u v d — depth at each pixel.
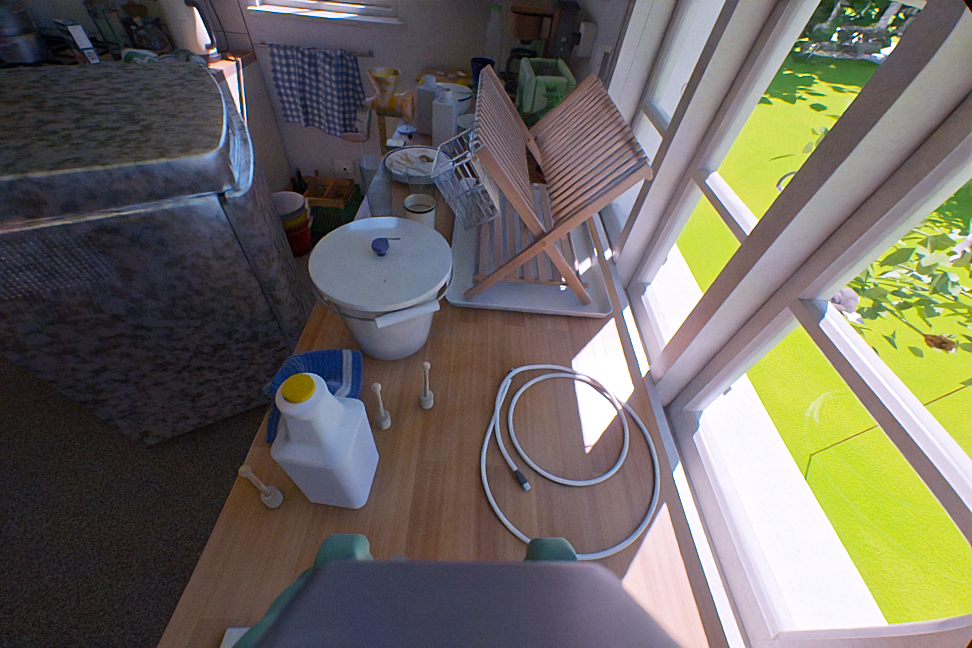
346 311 0.538
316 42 1.776
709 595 0.446
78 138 0.817
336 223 2.157
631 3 0.852
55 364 0.958
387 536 0.464
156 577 1.092
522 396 0.612
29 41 1.417
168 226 0.859
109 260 0.852
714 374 0.604
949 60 0.309
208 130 0.890
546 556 0.118
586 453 0.553
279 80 1.858
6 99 0.922
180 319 1.030
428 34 1.730
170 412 1.241
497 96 0.815
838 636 0.398
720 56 0.595
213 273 0.985
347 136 1.172
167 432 1.297
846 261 0.417
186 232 0.885
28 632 1.002
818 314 0.444
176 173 0.809
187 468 1.295
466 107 1.334
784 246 0.447
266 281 1.076
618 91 0.957
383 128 1.148
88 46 1.427
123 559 1.117
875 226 0.389
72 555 1.118
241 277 1.030
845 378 0.404
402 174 1.027
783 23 0.536
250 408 1.413
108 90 1.006
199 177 0.833
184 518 1.194
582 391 0.625
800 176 0.416
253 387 1.344
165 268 0.919
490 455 0.542
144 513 1.198
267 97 1.952
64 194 0.750
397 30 1.725
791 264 0.466
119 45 1.492
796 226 0.426
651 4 0.830
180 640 0.391
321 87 1.876
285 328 1.249
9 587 1.062
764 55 0.564
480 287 0.716
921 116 0.340
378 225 0.608
